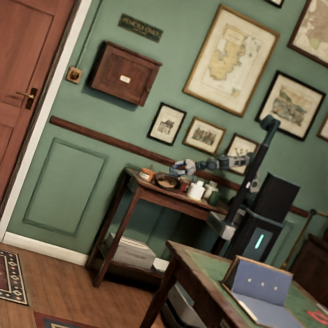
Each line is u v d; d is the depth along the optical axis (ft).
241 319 6.166
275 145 12.354
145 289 12.965
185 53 11.184
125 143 11.802
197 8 10.821
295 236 13.485
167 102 11.577
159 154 12.025
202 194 11.910
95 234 12.646
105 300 11.512
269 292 7.029
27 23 10.788
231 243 10.423
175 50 11.130
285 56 11.493
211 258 8.111
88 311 10.720
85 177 12.030
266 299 7.024
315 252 12.739
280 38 11.308
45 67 11.165
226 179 12.539
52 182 11.970
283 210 10.045
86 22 10.655
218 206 11.803
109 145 11.801
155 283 13.373
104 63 10.722
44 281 11.260
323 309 7.782
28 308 9.915
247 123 12.031
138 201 12.453
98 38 10.820
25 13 10.700
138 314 11.470
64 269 12.252
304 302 7.830
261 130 12.149
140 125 11.710
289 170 12.678
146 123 11.709
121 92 11.017
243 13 10.981
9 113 11.461
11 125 11.574
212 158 10.882
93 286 11.969
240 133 12.109
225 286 6.955
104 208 12.405
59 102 11.258
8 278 10.720
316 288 12.386
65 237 12.569
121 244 11.854
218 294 6.686
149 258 12.008
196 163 10.942
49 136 11.531
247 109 11.892
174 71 11.314
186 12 10.827
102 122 11.565
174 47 11.101
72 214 12.355
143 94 11.095
